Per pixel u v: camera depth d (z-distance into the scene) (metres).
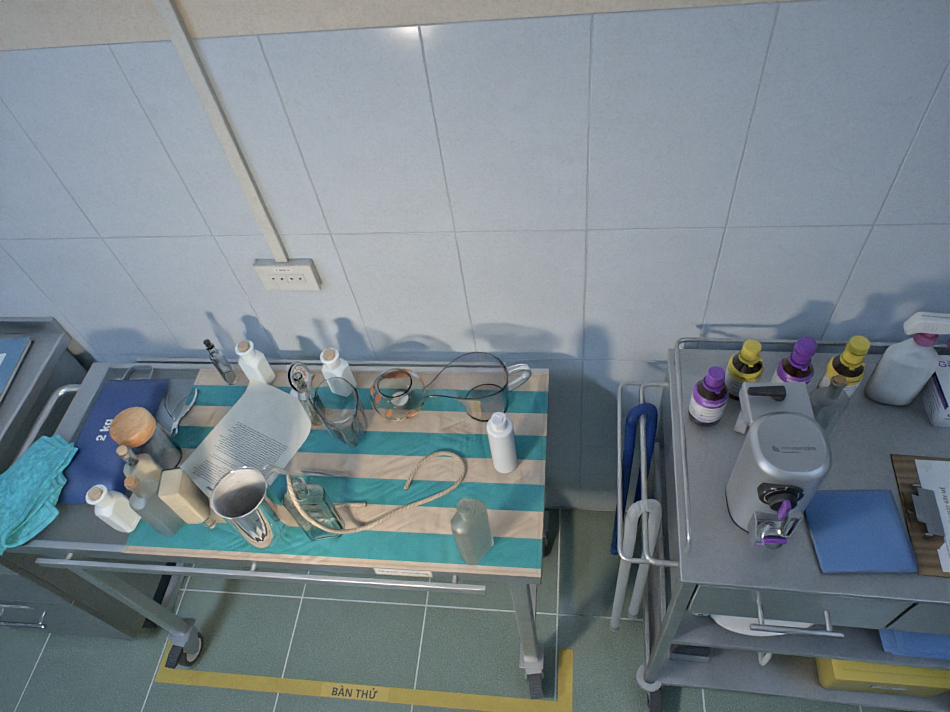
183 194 1.294
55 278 1.533
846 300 1.345
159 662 2.060
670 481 1.369
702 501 1.233
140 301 1.570
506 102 1.073
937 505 1.175
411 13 0.976
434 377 1.520
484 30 0.984
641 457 1.363
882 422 1.289
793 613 1.207
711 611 1.252
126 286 1.531
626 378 1.622
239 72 1.077
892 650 1.378
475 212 1.258
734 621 1.432
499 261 1.353
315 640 2.048
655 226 1.243
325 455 1.427
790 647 1.408
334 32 1.009
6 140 1.232
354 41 1.017
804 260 1.273
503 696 1.897
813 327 1.416
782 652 1.408
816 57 0.968
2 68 1.113
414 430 1.440
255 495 1.333
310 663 2.008
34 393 1.596
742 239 1.247
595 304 1.426
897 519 1.159
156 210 1.334
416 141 1.147
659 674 1.746
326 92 1.090
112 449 1.450
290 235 1.353
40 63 1.099
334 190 1.250
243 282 1.480
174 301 1.557
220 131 1.153
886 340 1.426
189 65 1.060
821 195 1.154
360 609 2.090
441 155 1.166
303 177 1.233
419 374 1.530
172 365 1.632
